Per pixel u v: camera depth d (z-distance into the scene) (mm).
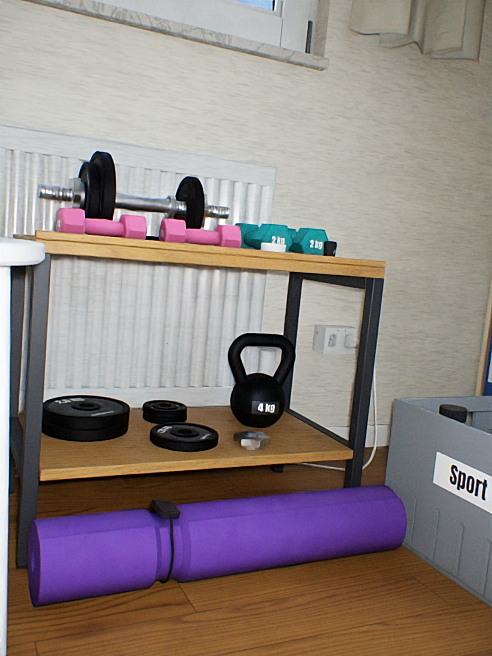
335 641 878
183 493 1336
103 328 1339
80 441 1127
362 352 1210
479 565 1024
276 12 1540
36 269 935
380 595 1007
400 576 1073
